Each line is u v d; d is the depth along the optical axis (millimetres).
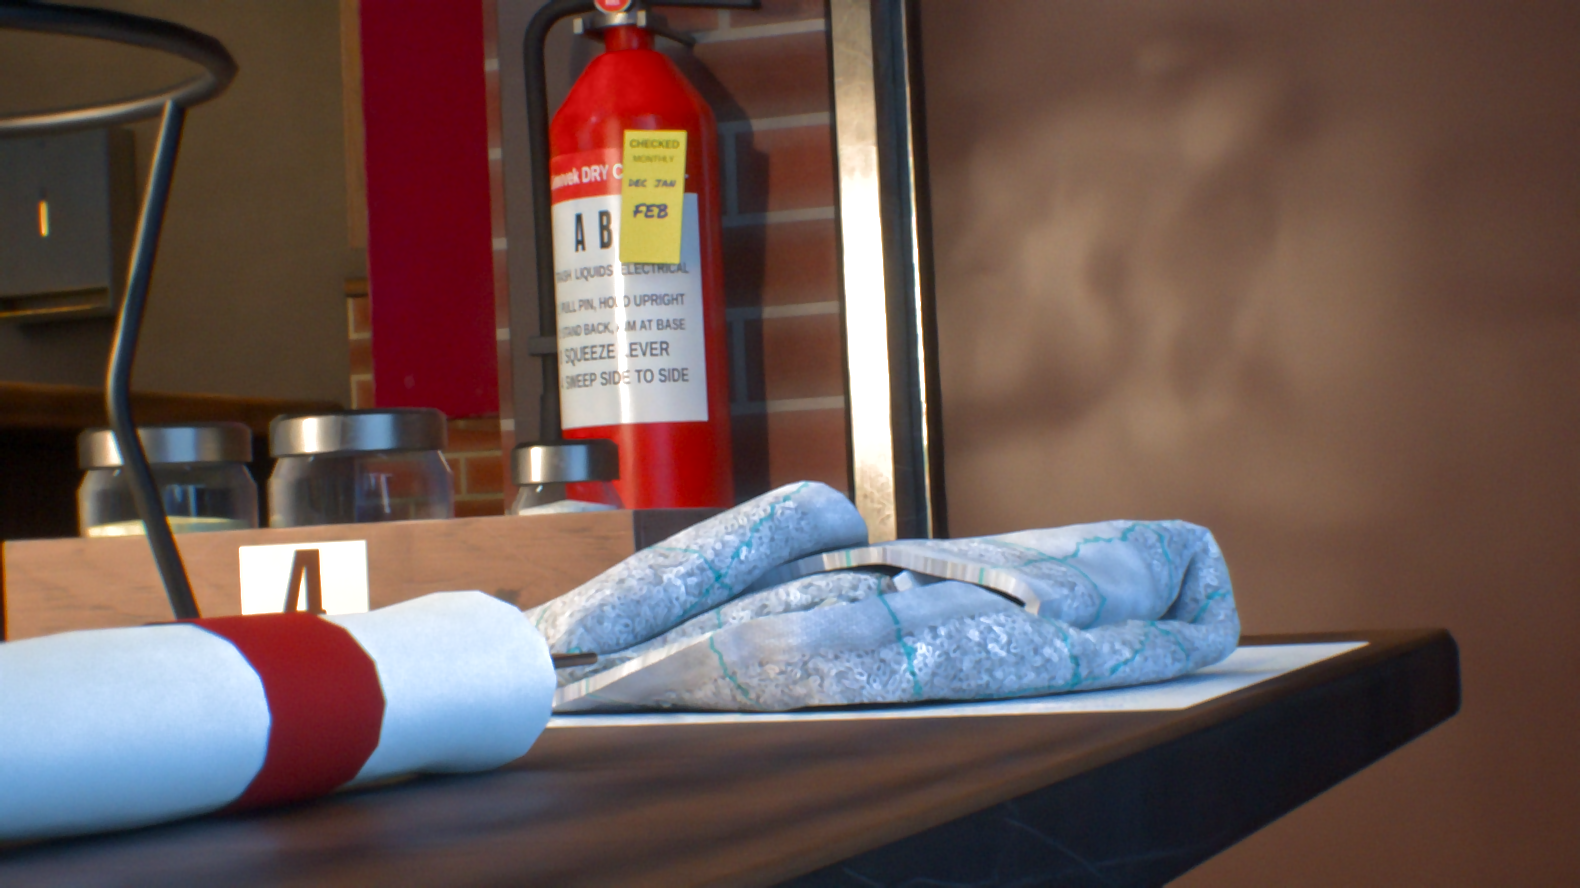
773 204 2356
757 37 2363
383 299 2777
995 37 2392
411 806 494
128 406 821
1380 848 2277
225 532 1048
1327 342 2298
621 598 744
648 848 406
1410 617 2273
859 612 695
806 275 2346
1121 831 547
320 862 407
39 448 5145
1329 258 2298
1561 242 2239
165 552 825
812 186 2346
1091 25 2365
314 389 5347
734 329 2366
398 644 527
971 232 2396
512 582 1010
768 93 2359
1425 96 2275
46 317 5441
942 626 701
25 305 5545
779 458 2351
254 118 5399
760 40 2363
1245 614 2316
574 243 2276
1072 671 718
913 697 699
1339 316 2295
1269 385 2313
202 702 464
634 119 2261
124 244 5430
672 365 2258
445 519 1019
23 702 429
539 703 562
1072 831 513
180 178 5449
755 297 2360
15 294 5452
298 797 506
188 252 5440
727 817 447
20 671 434
